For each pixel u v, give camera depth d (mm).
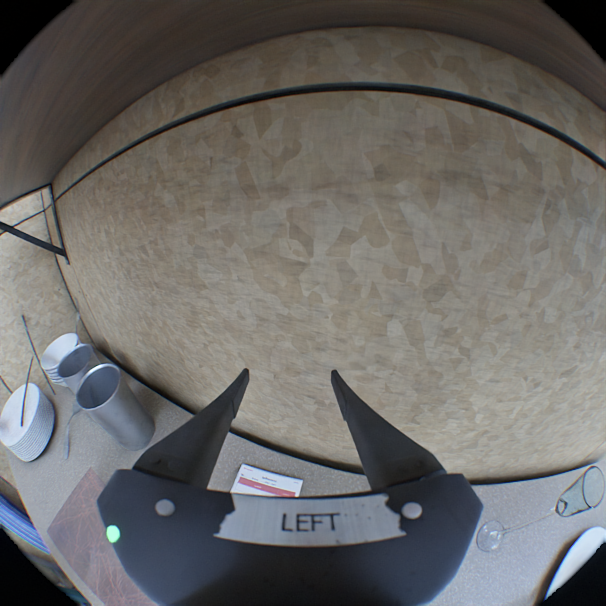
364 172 125
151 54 65
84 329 531
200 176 159
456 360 167
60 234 317
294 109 115
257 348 238
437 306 152
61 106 60
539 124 66
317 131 119
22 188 156
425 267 142
